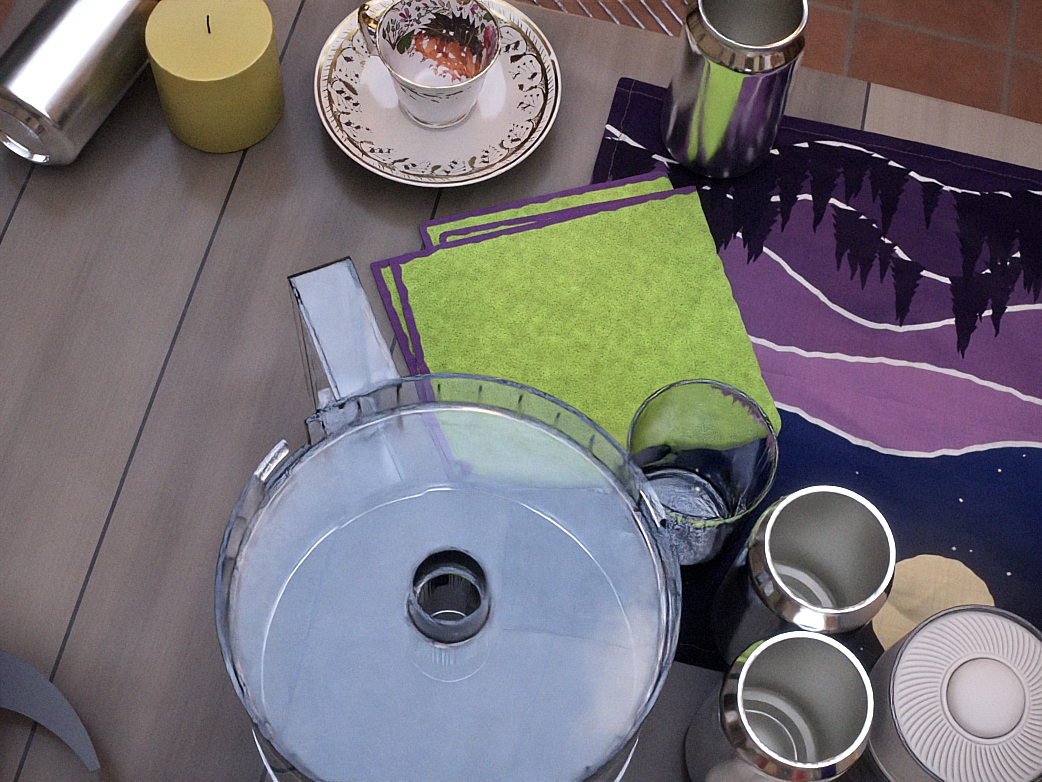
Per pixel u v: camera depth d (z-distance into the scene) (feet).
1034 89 6.026
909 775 2.088
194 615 2.446
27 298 2.665
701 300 2.693
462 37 2.794
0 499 2.508
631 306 2.681
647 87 2.916
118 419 2.579
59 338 2.636
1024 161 2.899
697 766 2.281
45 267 2.692
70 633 2.422
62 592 2.449
